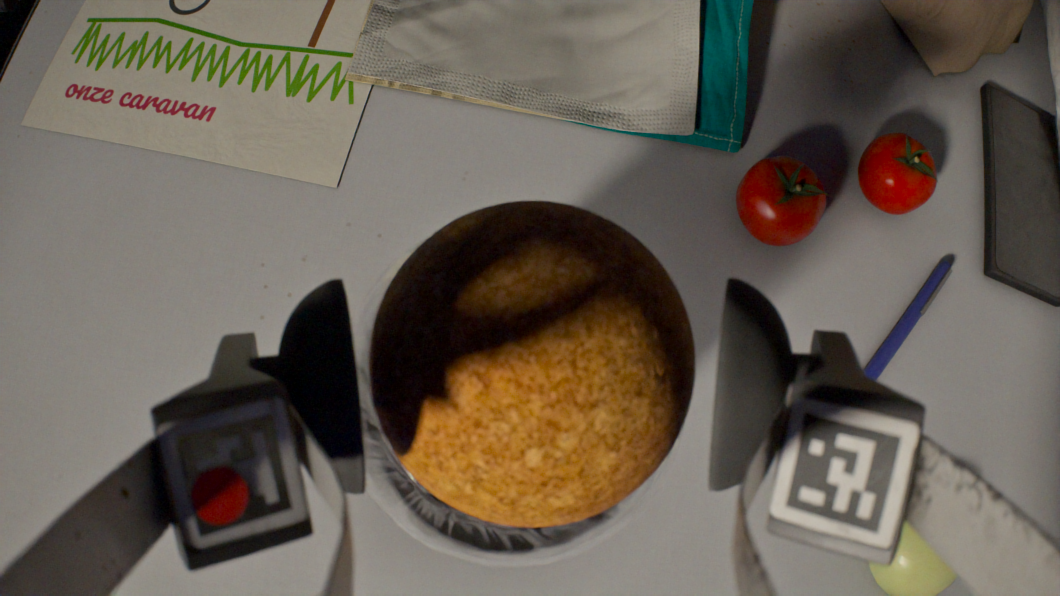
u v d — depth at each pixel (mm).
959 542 70
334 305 108
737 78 361
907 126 397
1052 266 378
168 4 345
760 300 115
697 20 348
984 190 393
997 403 356
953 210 386
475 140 349
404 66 352
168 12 344
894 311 360
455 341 112
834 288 358
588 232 124
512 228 122
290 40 349
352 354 104
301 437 94
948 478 74
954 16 381
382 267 325
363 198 333
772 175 329
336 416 102
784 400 103
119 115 324
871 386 87
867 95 398
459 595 292
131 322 300
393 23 358
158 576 272
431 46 357
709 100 360
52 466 276
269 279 316
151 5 344
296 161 332
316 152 335
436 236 130
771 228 332
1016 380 363
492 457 113
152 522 75
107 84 328
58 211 307
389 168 339
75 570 57
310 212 327
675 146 366
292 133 335
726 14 359
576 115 358
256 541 84
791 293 353
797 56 396
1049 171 399
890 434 82
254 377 89
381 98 348
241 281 314
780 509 91
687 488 319
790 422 91
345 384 102
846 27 411
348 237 327
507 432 111
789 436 91
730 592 309
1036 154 401
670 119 358
